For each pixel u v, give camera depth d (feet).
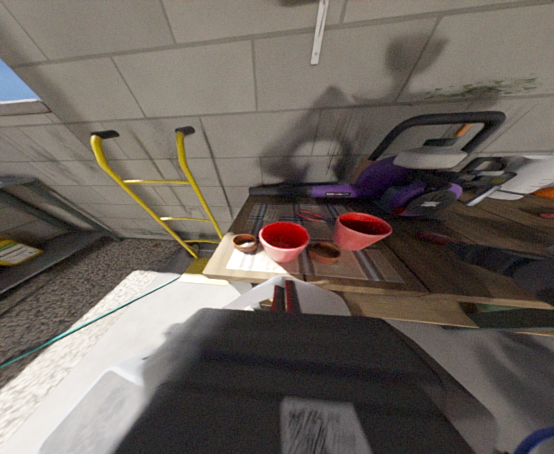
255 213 1.698
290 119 1.746
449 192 1.139
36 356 2.251
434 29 1.161
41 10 1.288
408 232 1.288
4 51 1.528
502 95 1.409
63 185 3.134
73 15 1.292
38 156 2.581
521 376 1.905
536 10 1.056
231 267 1.004
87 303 2.966
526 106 1.452
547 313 1.484
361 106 1.583
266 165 2.261
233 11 1.191
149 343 2.346
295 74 1.441
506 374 1.925
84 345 2.353
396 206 1.358
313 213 1.590
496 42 1.179
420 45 1.228
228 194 2.839
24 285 3.397
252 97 1.618
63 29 1.364
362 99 1.537
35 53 1.515
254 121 1.802
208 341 0.169
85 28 1.345
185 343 0.167
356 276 0.908
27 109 1.937
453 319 2.059
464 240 1.172
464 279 0.869
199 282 3.292
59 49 1.473
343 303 0.626
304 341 0.164
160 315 2.715
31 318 2.746
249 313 0.216
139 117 1.902
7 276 3.066
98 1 1.220
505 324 1.746
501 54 1.222
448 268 0.941
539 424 1.595
